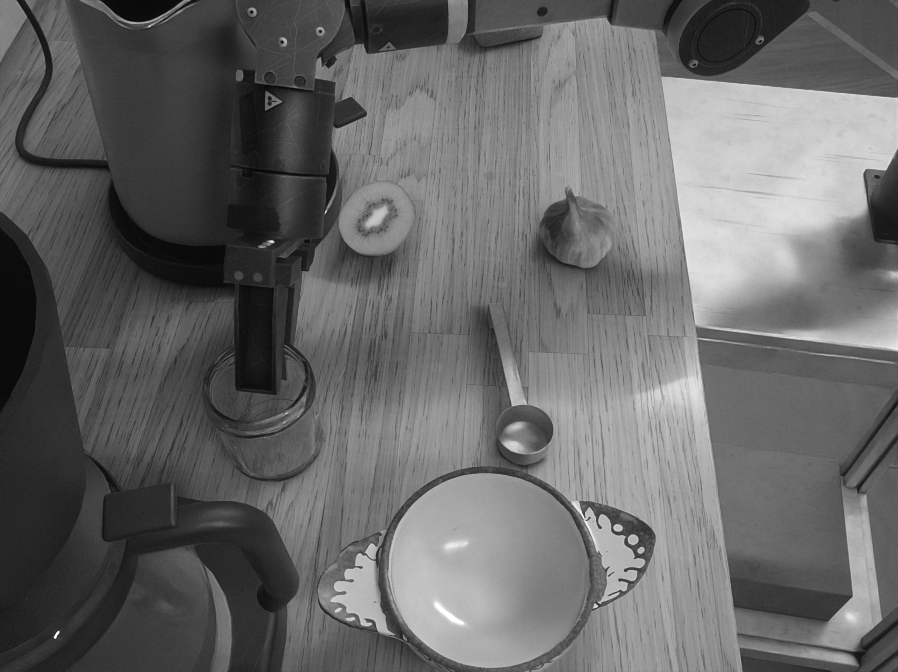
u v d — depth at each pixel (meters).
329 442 0.569
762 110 0.857
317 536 0.530
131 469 0.559
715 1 0.499
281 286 0.495
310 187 0.502
